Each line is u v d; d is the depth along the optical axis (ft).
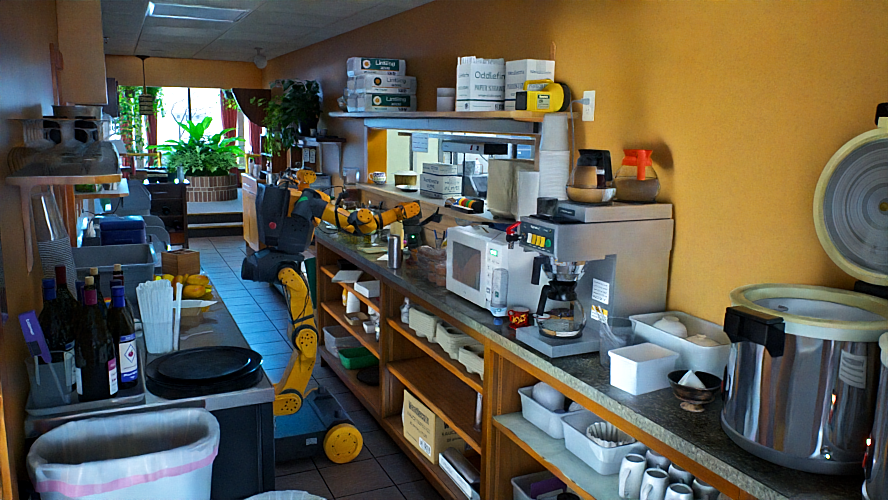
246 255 29.369
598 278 7.685
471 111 9.857
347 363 14.611
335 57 18.893
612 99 8.526
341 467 11.619
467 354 9.278
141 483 5.585
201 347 7.801
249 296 22.644
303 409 12.546
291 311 11.723
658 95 7.804
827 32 5.926
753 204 6.722
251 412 6.858
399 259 11.598
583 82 9.030
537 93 8.930
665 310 7.905
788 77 6.292
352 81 14.115
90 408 6.310
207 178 38.435
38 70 9.382
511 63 9.640
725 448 5.345
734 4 6.786
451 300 9.609
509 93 9.735
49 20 11.686
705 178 7.252
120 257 11.160
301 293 11.653
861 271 5.535
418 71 13.852
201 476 5.834
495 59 10.429
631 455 6.981
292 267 11.584
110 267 9.577
